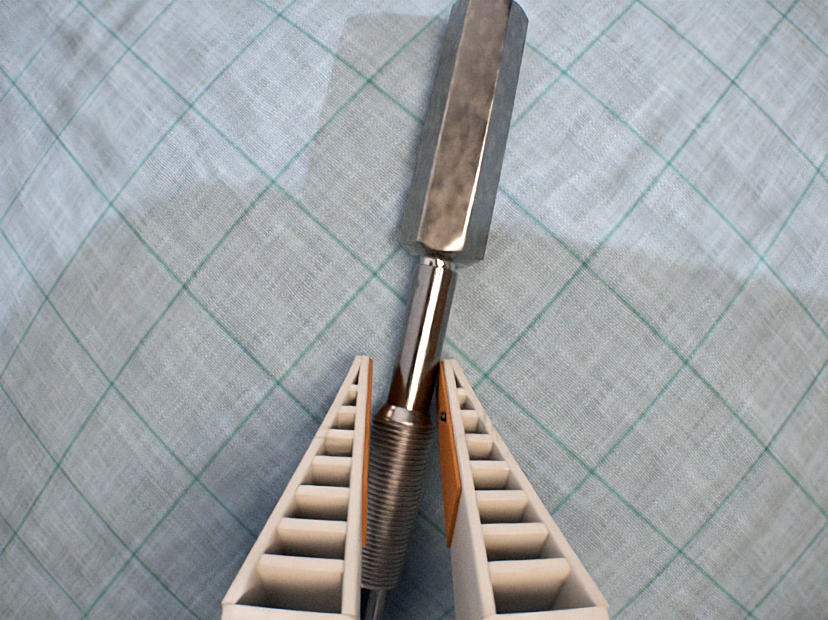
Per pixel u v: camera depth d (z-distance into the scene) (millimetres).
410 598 172
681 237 171
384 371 175
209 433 178
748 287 169
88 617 178
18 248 186
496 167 161
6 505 182
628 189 173
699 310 170
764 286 169
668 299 171
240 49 183
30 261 185
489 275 174
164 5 186
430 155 157
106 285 182
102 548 179
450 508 125
